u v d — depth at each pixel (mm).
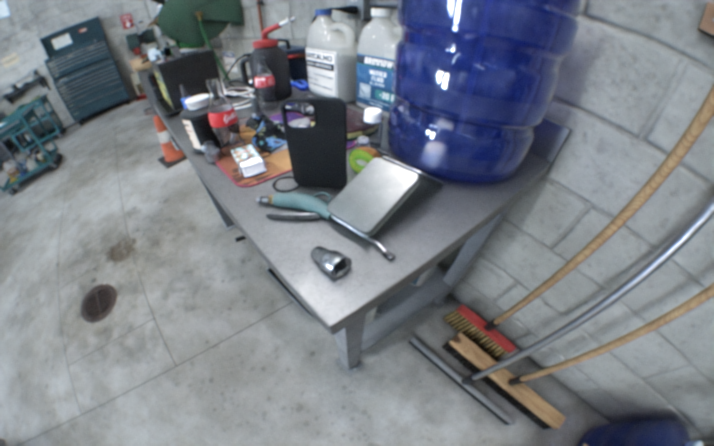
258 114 613
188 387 869
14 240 1393
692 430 328
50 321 981
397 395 882
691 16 127
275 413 828
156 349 969
